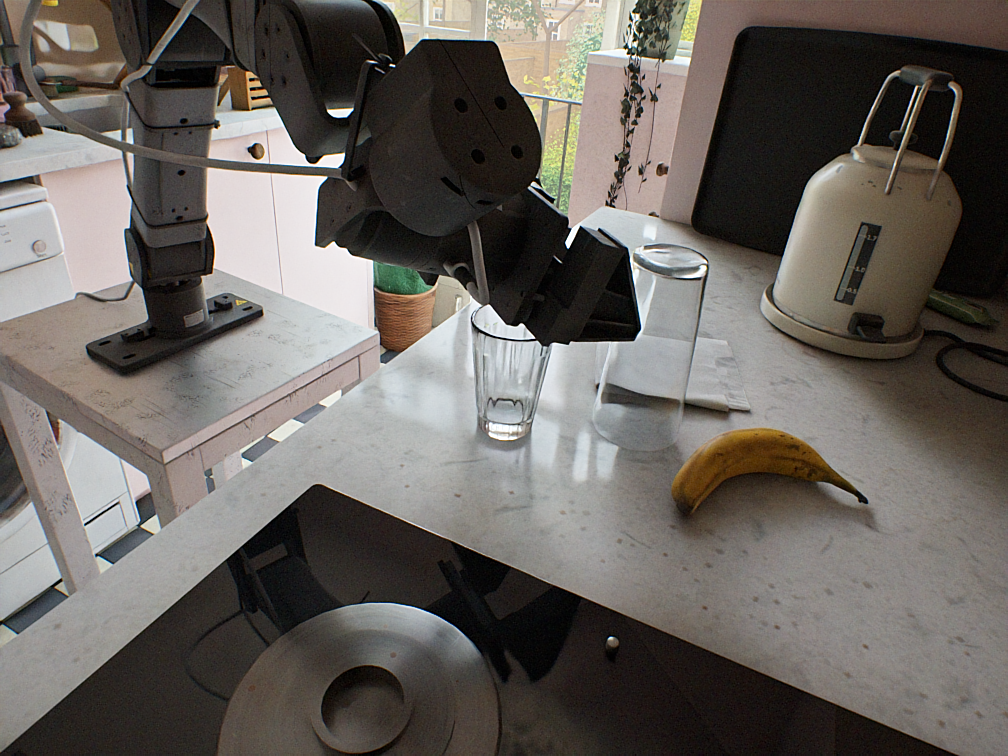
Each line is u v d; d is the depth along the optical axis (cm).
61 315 77.7
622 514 46.9
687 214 110.2
